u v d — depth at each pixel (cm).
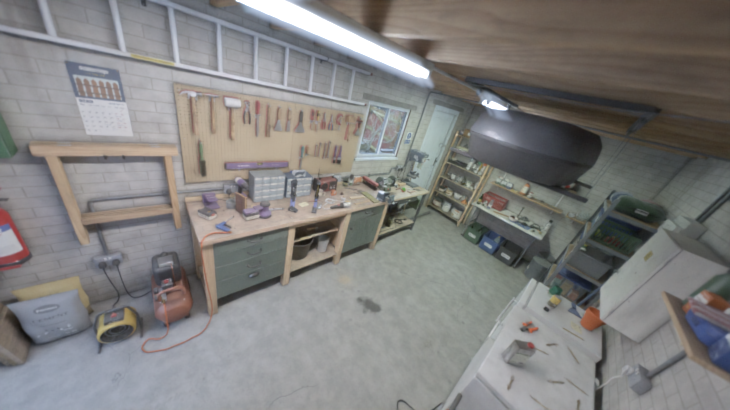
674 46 47.7
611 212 236.2
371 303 259.9
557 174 131.2
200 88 166.8
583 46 58.9
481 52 108.6
